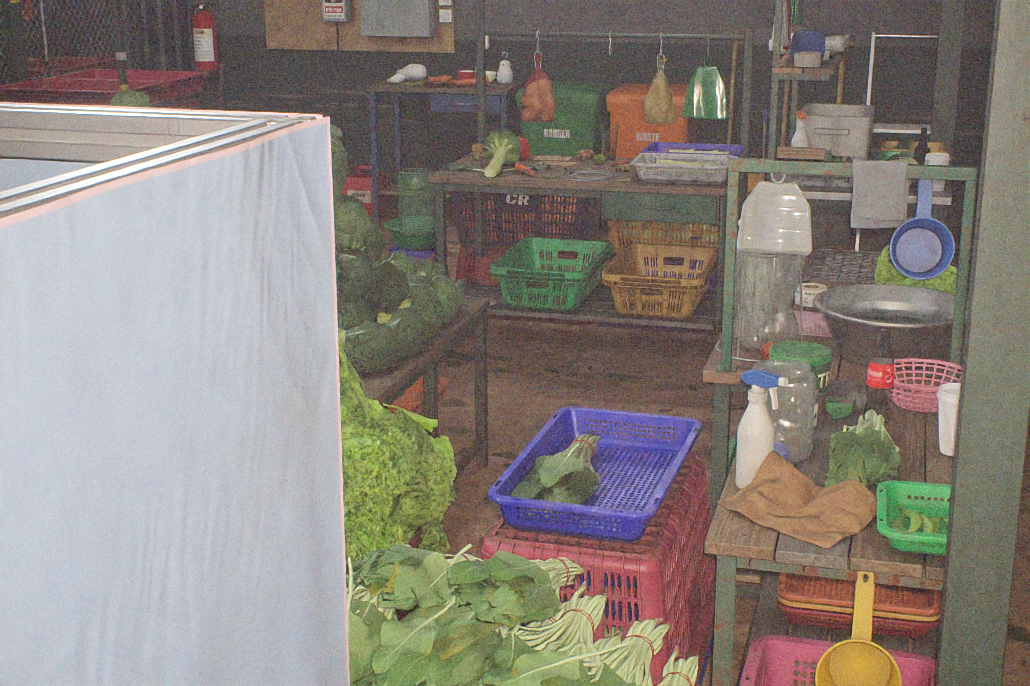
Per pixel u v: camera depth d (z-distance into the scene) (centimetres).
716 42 821.1
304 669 119.9
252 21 894.1
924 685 279.7
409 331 403.3
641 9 827.3
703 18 819.3
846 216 807.9
